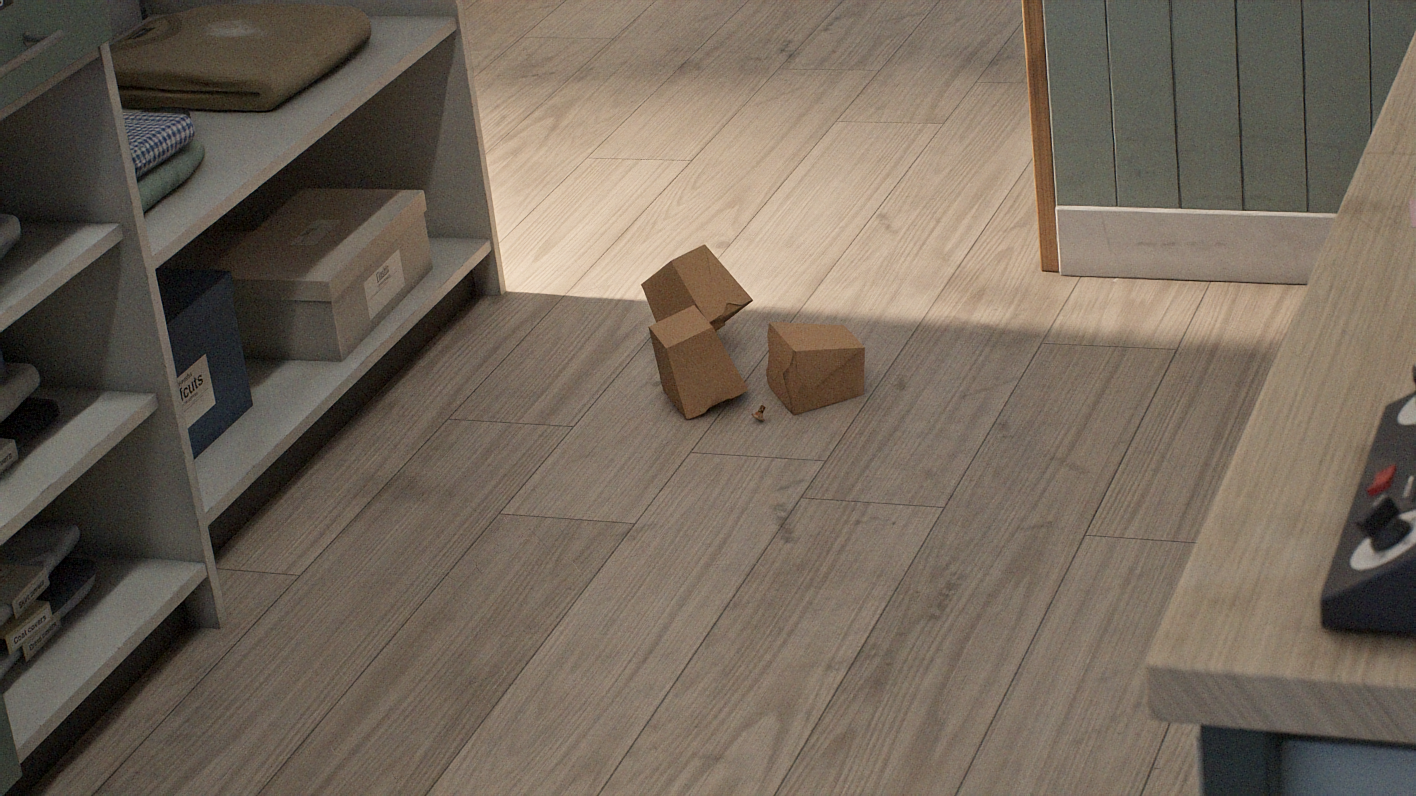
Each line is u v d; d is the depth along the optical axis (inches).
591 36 213.17
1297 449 69.09
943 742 122.41
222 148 148.29
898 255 170.03
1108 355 154.71
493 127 197.67
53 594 131.53
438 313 167.02
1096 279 163.83
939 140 186.22
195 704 132.06
